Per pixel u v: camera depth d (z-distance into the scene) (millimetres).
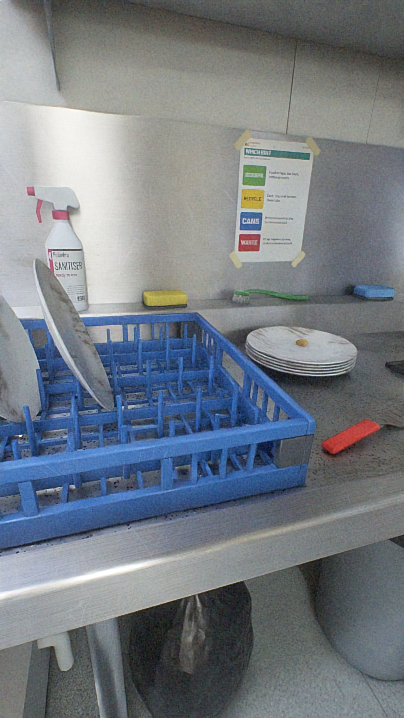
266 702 904
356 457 493
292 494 390
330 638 1024
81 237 810
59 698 897
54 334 415
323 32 755
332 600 985
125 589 312
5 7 631
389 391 692
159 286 910
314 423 398
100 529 366
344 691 931
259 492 417
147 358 767
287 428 389
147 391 597
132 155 776
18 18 641
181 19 712
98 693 445
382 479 417
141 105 749
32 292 826
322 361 723
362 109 891
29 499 327
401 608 817
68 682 928
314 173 914
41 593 284
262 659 992
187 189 837
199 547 324
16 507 389
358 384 717
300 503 377
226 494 402
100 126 738
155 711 807
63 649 863
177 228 866
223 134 813
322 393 674
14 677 709
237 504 405
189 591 340
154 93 748
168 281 912
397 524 406
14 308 808
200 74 759
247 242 932
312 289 1052
